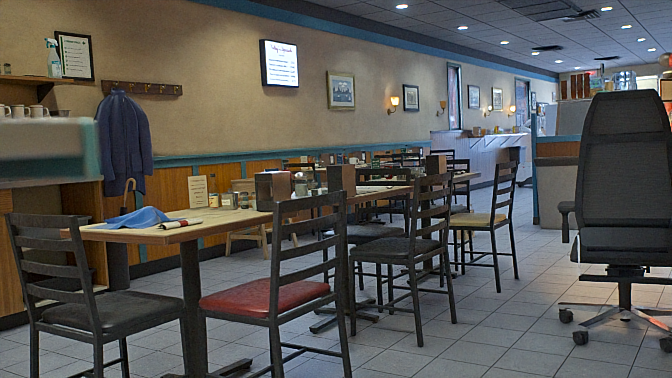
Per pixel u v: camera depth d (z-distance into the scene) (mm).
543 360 2673
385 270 4705
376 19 8094
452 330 3156
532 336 2997
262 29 6232
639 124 2540
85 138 507
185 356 2245
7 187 3537
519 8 7662
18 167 567
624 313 2946
